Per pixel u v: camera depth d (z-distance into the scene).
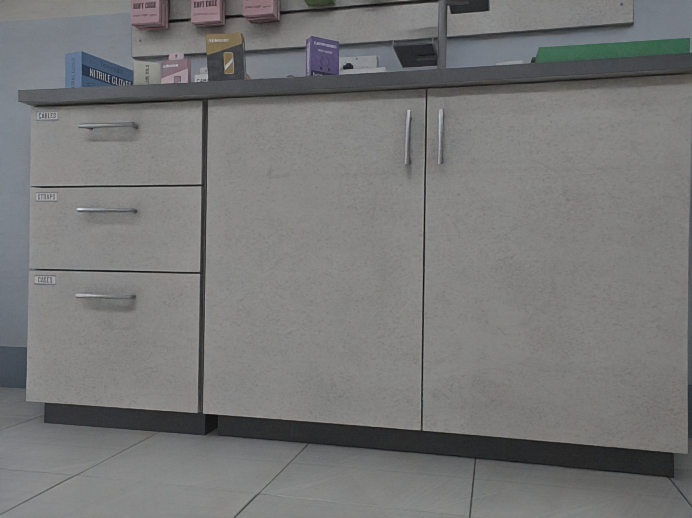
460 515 1.140
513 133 1.379
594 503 1.210
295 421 1.565
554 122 1.360
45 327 1.653
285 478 1.311
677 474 1.389
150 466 1.378
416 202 1.428
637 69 1.295
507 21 1.774
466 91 1.404
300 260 1.492
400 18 1.844
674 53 1.298
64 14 2.129
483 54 1.807
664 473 1.370
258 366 1.515
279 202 1.505
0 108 2.186
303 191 1.491
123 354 1.600
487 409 1.388
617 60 1.304
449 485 1.286
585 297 1.343
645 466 1.379
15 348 2.166
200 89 1.522
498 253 1.385
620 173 1.328
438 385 1.414
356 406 1.457
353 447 1.528
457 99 1.408
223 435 1.610
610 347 1.331
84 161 1.629
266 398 1.509
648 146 1.316
